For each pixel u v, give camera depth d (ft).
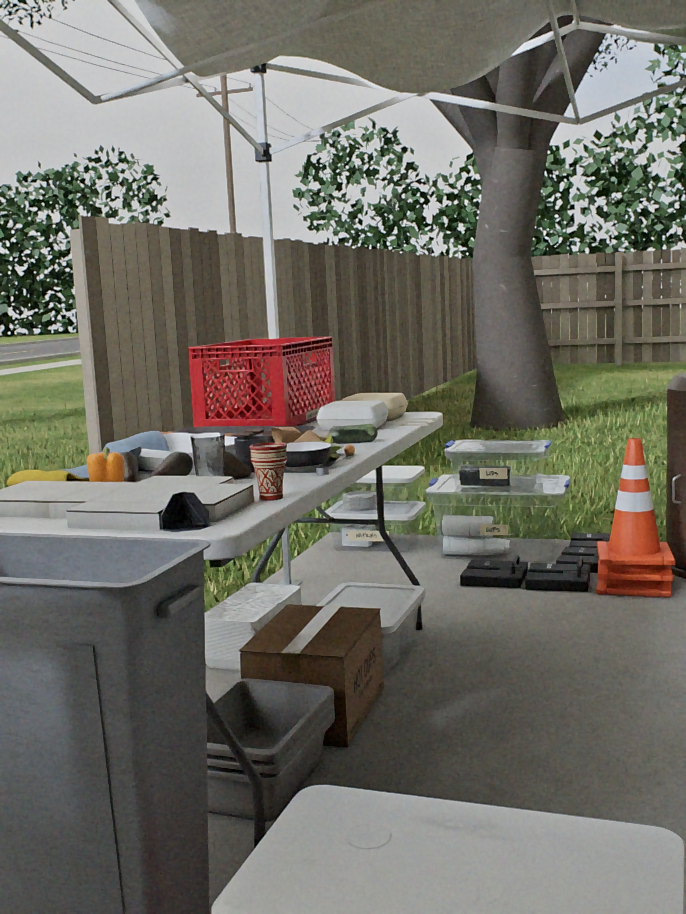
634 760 7.989
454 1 9.827
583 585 12.401
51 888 5.318
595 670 9.885
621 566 12.319
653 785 7.579
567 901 4.125
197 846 5.585
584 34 29.339
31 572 5.919
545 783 7.687
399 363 38.057
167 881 5.249
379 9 10.163
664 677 9.630
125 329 18.804
